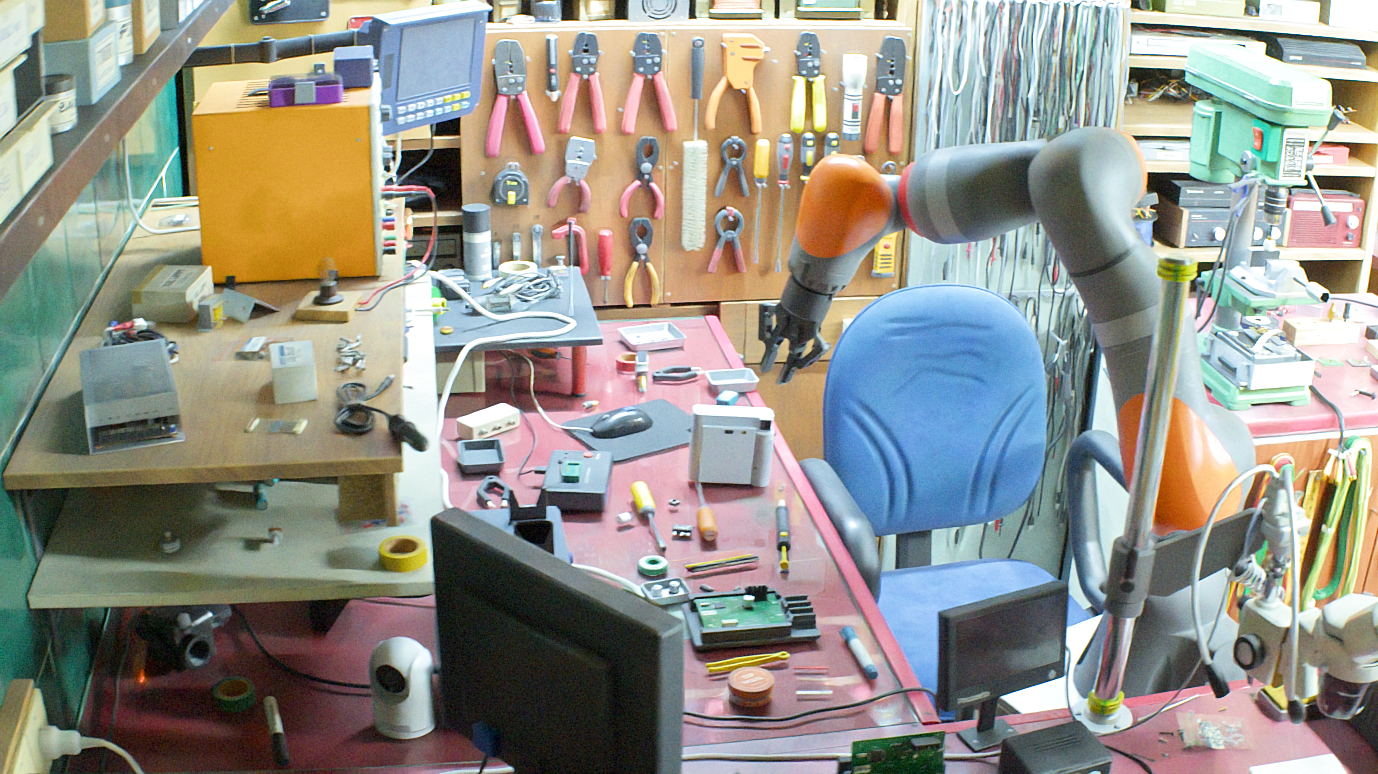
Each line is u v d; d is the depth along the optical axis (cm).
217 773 164.0
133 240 226.0
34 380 165.6
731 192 301.3
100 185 206.1
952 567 283.1
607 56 286.0
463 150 288.1
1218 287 282.3
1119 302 187.5
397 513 159.9
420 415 203.8
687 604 202.0
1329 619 151.5
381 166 217.4
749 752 173.0
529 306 275.5
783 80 294.1
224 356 181.0
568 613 143.3
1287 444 268.0
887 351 270.2
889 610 267.2
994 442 278.9
